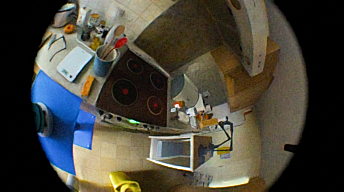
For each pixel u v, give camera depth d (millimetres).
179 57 758
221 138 2065
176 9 368
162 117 663
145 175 922
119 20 389
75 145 370
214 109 1773
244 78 518
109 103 373
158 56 748
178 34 554
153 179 963
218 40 553
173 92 856
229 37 363
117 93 426
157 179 1014
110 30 314
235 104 1030
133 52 644
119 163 758
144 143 1272
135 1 280
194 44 626
